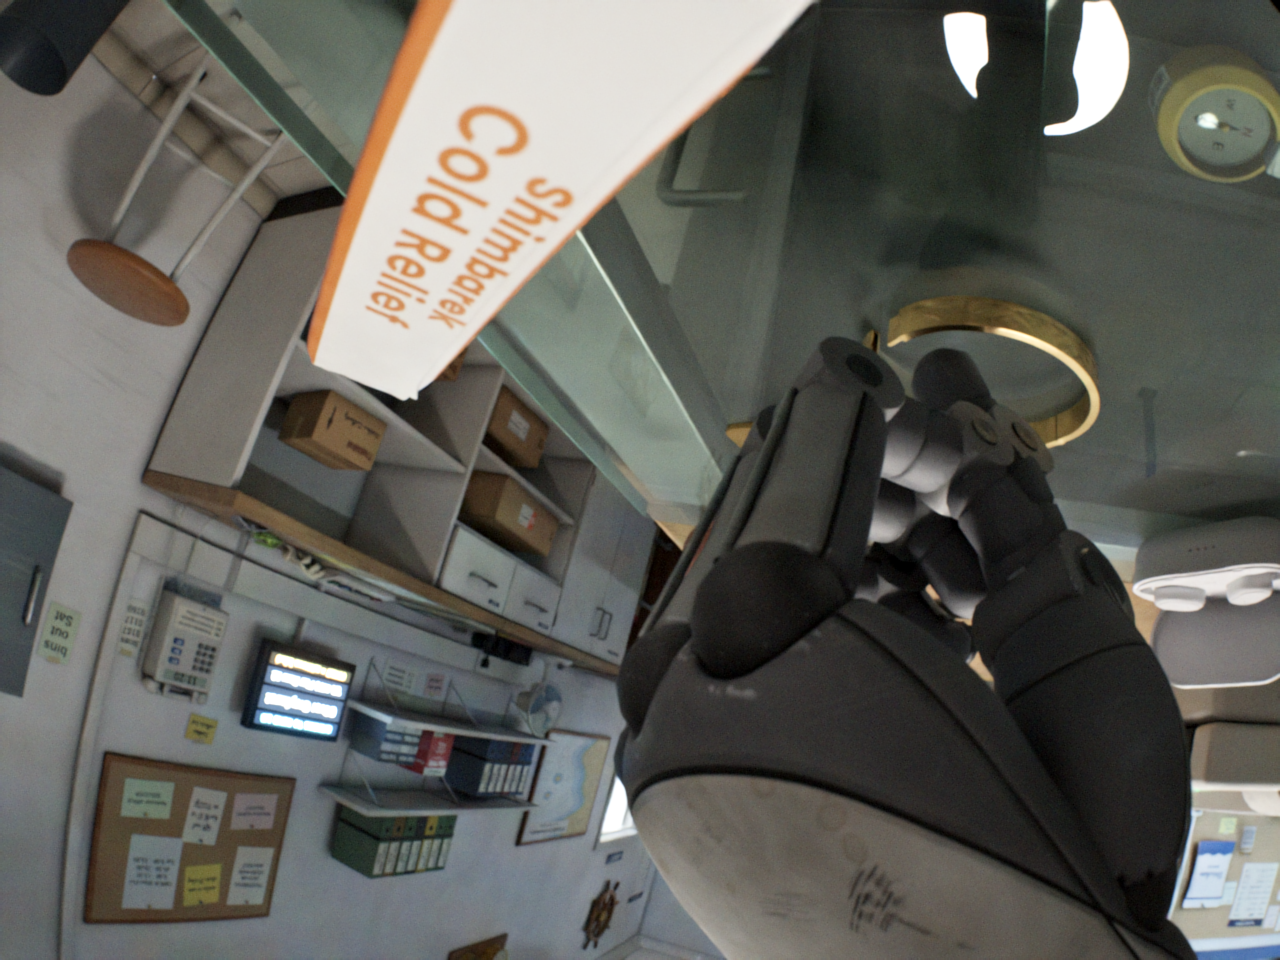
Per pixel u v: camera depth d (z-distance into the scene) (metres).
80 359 1.293
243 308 1.587
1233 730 0.272
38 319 1.162
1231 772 0.263
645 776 0.089
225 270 1.662
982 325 0.135
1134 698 0.070
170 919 1.514
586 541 2.915
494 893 3.372
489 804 2.895
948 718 0.065
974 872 0.058
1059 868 0.057
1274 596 0.185
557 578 2.794
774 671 0.072
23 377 1.150
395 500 2.207
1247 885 2.328
